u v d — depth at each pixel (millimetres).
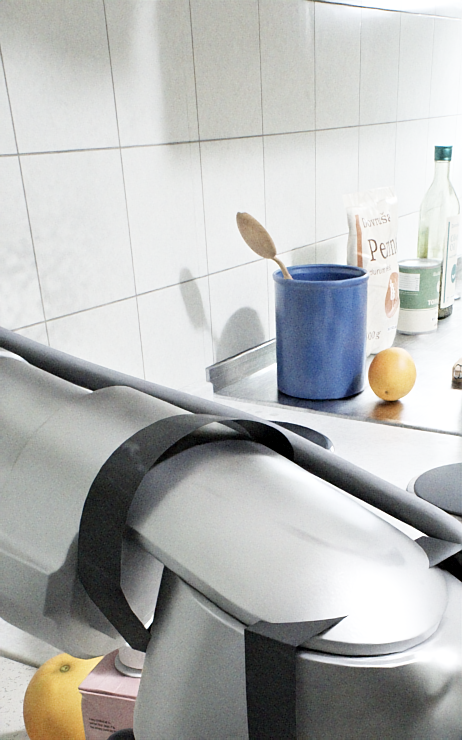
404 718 183
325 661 172
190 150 1093
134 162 1011
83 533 192
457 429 1088
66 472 198
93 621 216
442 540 217
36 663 653
